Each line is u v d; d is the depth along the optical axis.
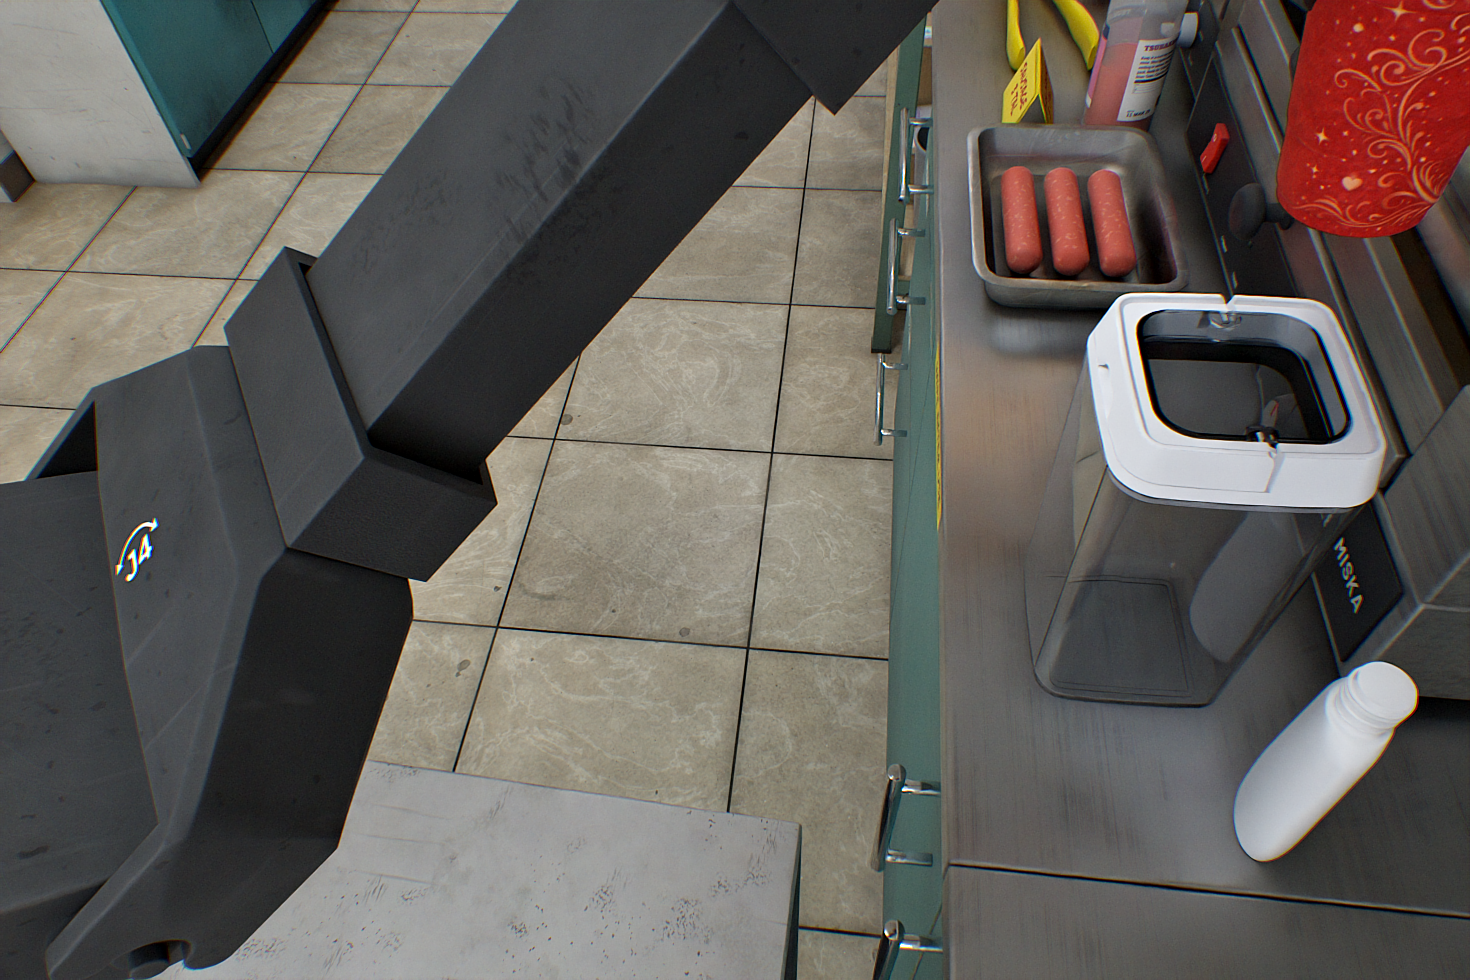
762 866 0.550
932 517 0.906
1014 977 0.460
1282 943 0.464
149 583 0.155
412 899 0.547
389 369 0.144
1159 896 0.479
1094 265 0.769
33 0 2.077
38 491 0.193
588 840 0.563
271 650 0.145
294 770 0.149
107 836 0.151
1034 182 0.839
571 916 0.537
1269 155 0.654
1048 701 0.545
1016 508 0.628
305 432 0.147
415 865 0.558
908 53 1.482
